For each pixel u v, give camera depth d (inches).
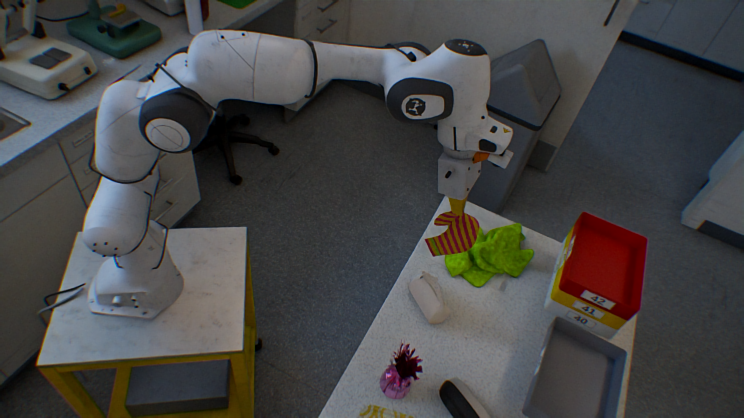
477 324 48.06
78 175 62.40
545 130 110.25
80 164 61.97
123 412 61.35
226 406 62.95
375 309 86.08
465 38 104.96
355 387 42.23
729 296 99.37
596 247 49.43
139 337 46.65
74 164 61.10
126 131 33.12
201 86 30.76
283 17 96.93
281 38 31.24
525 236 56.73
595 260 48.25
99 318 47.33
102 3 74.52
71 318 46.94
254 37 30.42
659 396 82.44
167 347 46.39
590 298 44.27
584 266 47.53
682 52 164.81
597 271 47.34
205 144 100.44
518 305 50.21
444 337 46.62
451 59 30.91
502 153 34.49
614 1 88.03
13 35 58.46
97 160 35.71
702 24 154.86
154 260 44.64
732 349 90.83
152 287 46.48
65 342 45.33
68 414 68.07
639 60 162.53
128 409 59.14
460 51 30.80
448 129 33.94
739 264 105.85
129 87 32.88
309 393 74.76
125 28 67.76
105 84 61.94
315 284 87.77
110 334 46.44
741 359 89.63
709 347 90.43
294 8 94.44
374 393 42.11
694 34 157.56
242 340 47.90
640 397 81.85
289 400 73.64
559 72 100.58
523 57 85.68
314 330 81.81
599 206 111.95
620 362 44.05
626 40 170.22
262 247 91.49
